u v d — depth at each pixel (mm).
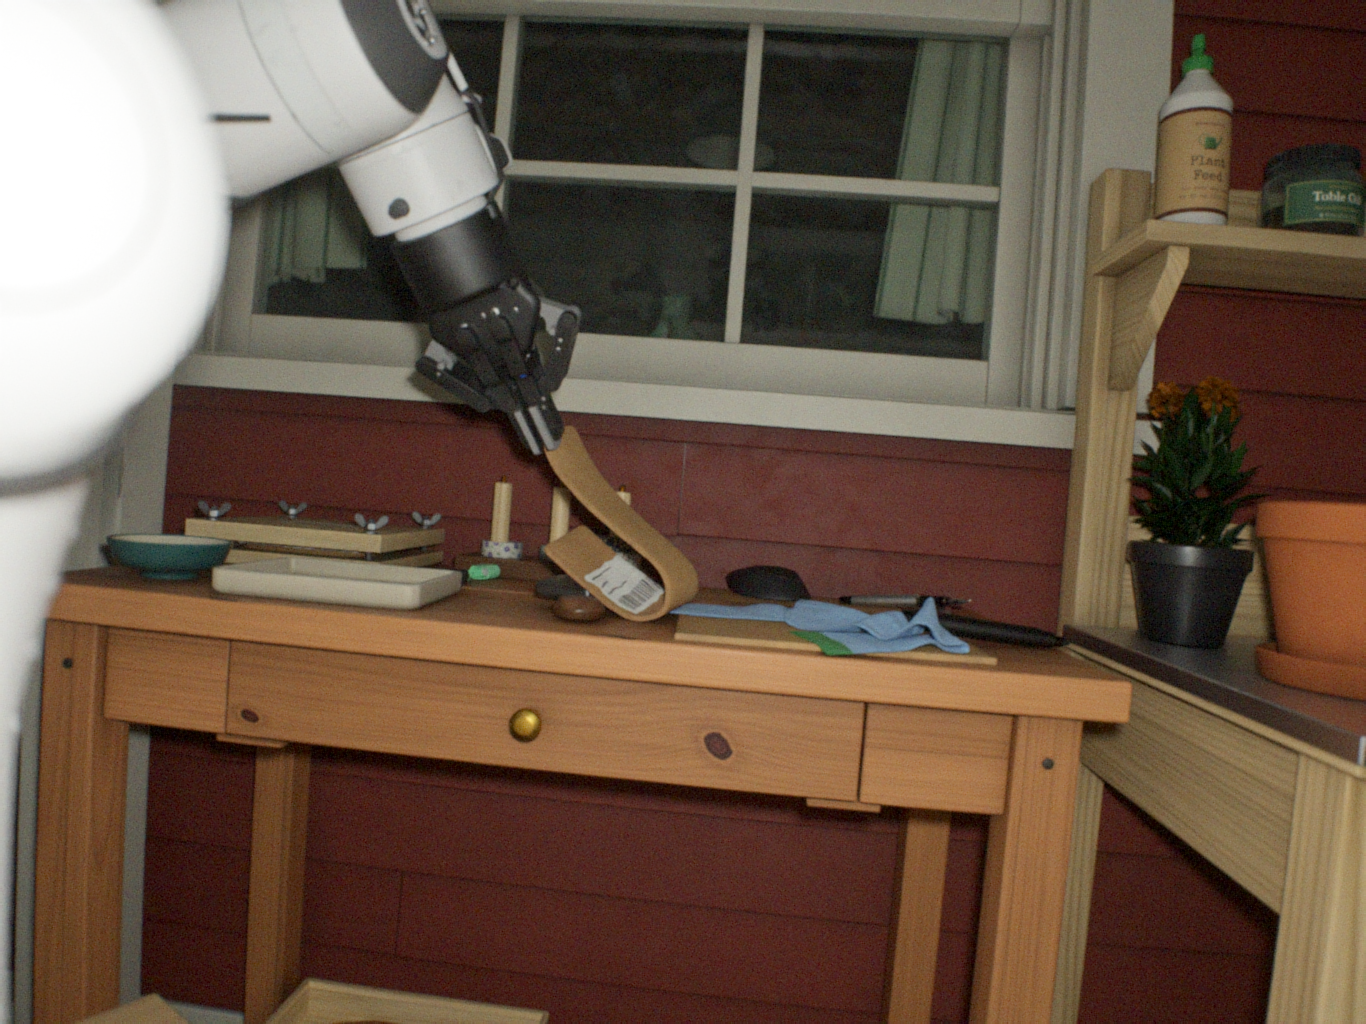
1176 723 637
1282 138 897
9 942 1000
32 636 196
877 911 924
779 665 536
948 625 639
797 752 564
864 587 929
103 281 133
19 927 742
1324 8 888
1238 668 612
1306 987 445
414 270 537
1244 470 896
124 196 132
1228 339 900
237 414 982
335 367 916
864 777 563
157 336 150
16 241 119
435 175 501
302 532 745
